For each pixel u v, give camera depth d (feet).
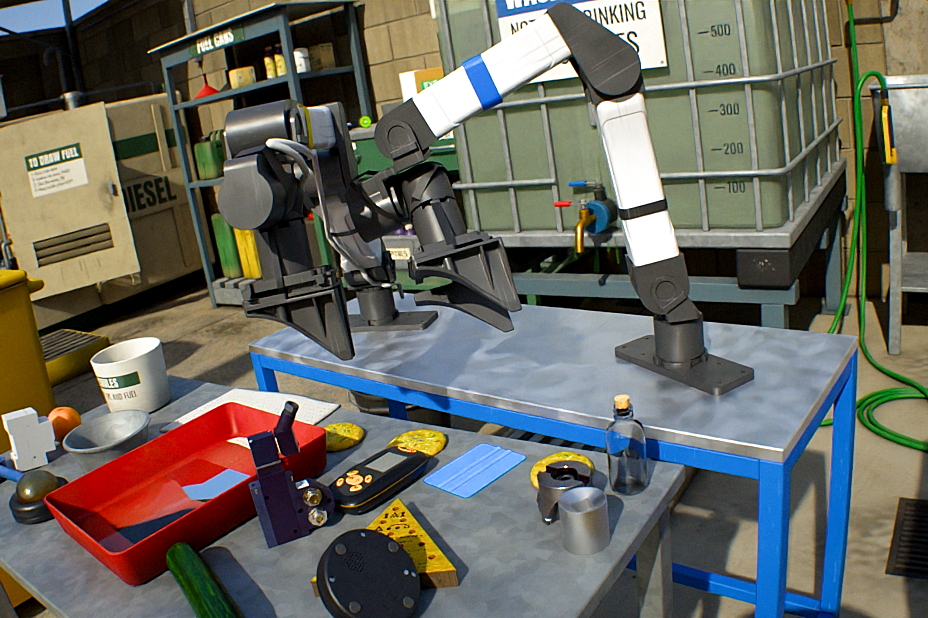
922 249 8.626
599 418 2.772
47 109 18.346
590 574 2.060
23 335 5.209
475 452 2.888
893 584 4.282
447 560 2.140
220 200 2.296
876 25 8.128
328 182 3.305
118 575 2.295
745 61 5.402
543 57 2.682
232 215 2.299
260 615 2.086
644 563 2.589
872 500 5.202
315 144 3.006
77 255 13.937
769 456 2.334
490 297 2.656
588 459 2.637
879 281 9.091
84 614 2.146
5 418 3.209
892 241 7.179
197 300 15.432
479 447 2.922
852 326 8.462
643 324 3.627
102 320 14.984
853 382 3.025
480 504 2.527
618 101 2.693
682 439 2.549
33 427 3.282
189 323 13.701
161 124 15.082
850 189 8.975
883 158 6.931
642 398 2.854
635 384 2.987
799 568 4.690
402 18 12.155
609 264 11.410
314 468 2.848
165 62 13.169
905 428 6.053
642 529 2.243
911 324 8.160
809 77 6.816
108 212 13.428
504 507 2.484
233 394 3.868
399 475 2.659
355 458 3.002
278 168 2.378
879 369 7.196
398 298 4.802
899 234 7.113
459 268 2.682
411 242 11.347
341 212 3.523
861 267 9.186
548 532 2.300
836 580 3.312
